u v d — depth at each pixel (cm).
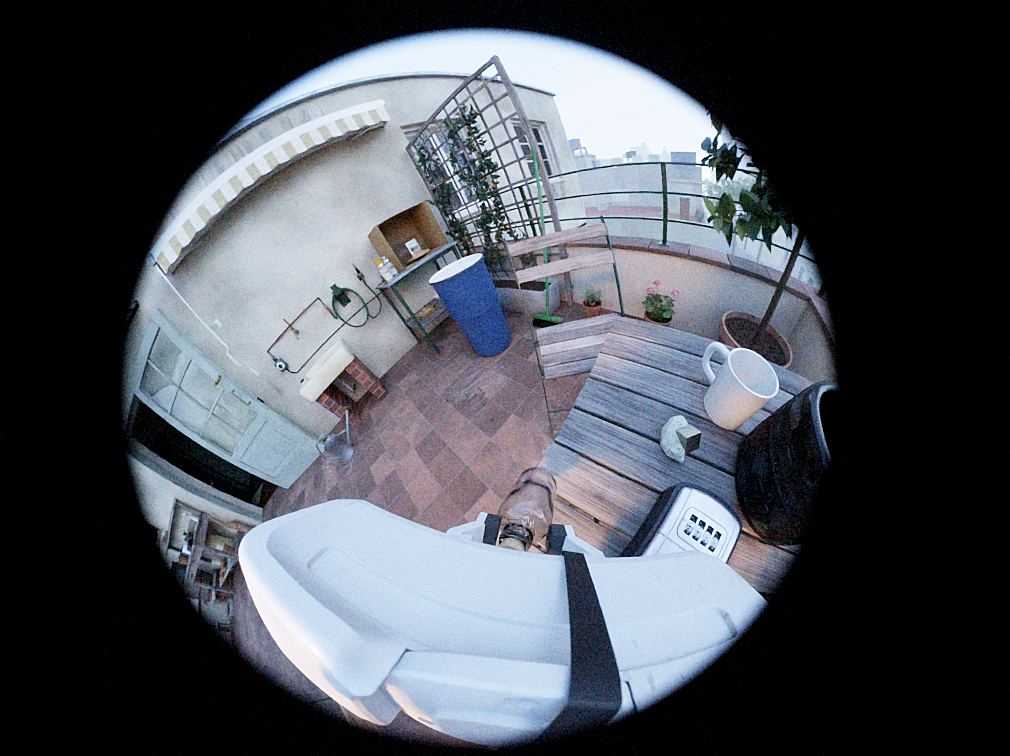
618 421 22.4
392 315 191.8
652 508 14.4
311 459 166.2
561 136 186.8
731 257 46.2
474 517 86.4
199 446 153.5
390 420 156.9
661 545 9.8
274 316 115.5
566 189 256.4
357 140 80.9
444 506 95.4
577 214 304.2
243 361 106.5
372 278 161.9
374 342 191.0
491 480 95.6
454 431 124.3
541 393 116.0
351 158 89.4
